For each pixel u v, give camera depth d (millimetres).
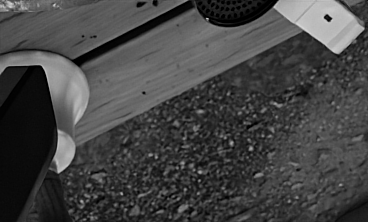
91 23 327
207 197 2036
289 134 1933
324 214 2482
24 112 102
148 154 1739
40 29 318
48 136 116
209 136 1785
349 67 1779
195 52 374
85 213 1851
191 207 2060
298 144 1995
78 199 1773
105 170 1720
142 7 332
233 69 1581
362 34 1682
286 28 388
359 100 1930
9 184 94
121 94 378
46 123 115
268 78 1665
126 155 1703
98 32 334
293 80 1715
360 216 2525
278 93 1744
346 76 1801
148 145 1706
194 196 2009
